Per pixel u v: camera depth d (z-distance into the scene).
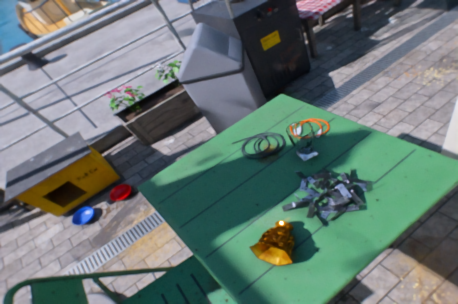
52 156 2.015
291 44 2.240
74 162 1.830
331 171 0.911
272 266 0.754
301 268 0.731
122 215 1.944
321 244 0.760
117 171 2.280
